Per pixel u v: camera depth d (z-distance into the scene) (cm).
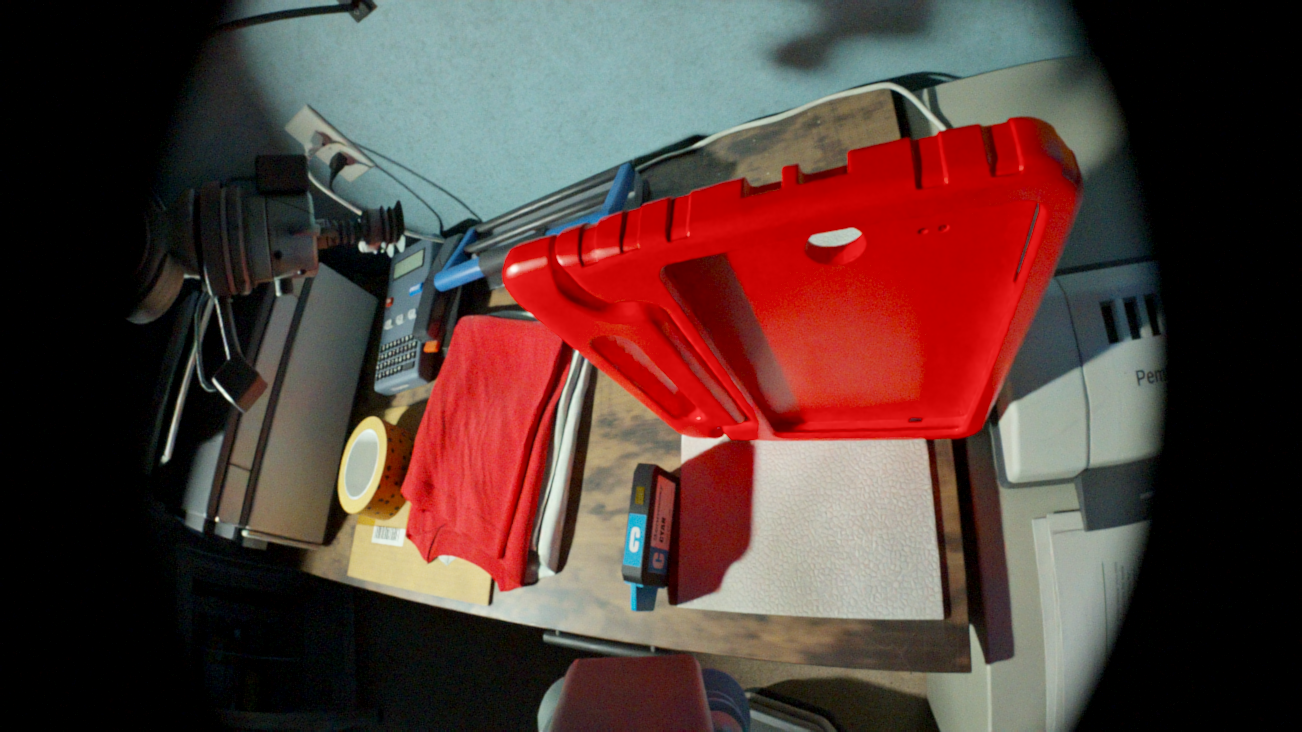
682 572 40.0
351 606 155.4
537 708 122.2
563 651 124.0
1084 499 26.8
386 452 57.8
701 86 51.0
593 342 26.9
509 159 62.3
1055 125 37.6
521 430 51.9
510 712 125.7
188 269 26.8
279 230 28.6
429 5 44.2
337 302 72.4
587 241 19.9
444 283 58.8
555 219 55.6
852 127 45.8
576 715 8.4
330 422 69.7
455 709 134.7
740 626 36.7
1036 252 14.8
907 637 31.0
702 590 38.7
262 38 46.0
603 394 50.6
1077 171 12.1
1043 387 27.0
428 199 70.0
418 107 55.4
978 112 41.7
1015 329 19.1
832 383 30.4
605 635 41.9
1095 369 25.6
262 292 62.8
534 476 48.7
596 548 45.2
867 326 23.6
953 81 44.0
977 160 12.8
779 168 48.6
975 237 16.6
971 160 12.9
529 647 129.4
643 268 19.4
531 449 51.0
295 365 65.4
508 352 58.2
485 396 57.3
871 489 34.9
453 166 63.9
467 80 52.0
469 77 51.6
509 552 47.2
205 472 55.5
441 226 75.6
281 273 30.0
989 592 30.8
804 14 42.9
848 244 19.5
